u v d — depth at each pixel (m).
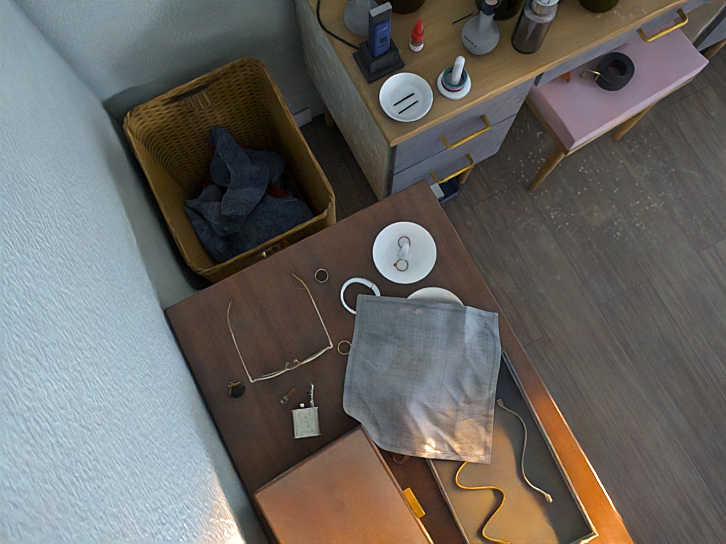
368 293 0.988
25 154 0.726
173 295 1.129
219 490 0.811
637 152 1.953
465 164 1.574
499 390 0.948
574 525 0.905
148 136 1.489
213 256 1.588
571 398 1.789
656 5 1.210
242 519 0.847
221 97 1.499
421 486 0.923
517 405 0.943
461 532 0.893
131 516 0.530
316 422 0.933
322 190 1.436
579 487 0.921
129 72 1.365
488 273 1.871
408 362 0.945
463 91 1.163
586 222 1.904
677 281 1.862
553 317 1.841
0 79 0.774
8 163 0.659
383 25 1.055
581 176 1.937
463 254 1.001
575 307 1.847
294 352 0.968
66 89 1.113
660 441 1.761
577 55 1.212
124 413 0.628
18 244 0.581
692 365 1.807
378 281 0.992
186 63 1.432
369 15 1.034
